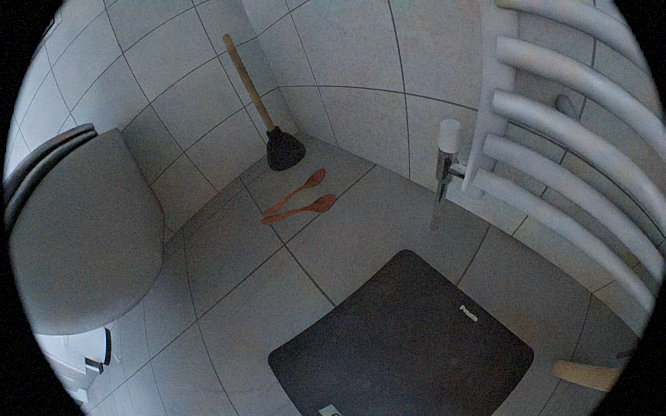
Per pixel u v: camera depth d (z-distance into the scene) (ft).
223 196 1.905
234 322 0.931
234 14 1.140
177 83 1.169
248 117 1.855
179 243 1.609
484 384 0.355
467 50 0.470
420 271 0.828
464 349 0.512
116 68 0.611
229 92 1.581
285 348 0.722
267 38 1.335
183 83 1.212
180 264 1.393
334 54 1.000
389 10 0.555
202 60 1.223
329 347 0.694
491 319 0.547
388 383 0.517
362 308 0.791
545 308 0.463
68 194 0.224
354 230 1.188
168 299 1.135
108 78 0.589
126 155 0.874
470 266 0.813
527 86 0.370
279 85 1.863
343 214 1.296
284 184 1.704
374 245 1.081
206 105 1.484
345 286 0.962
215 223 1.635
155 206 1.219
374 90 1.005
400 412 0.400
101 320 0.285
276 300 0.993
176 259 1.456
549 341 0.334
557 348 0.273
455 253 0.892
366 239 1.122
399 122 1.039
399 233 1.084
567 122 0.183
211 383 0.622
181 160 1.536
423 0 0.424
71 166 0.251
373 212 1.238
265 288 1.063
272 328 0.875
